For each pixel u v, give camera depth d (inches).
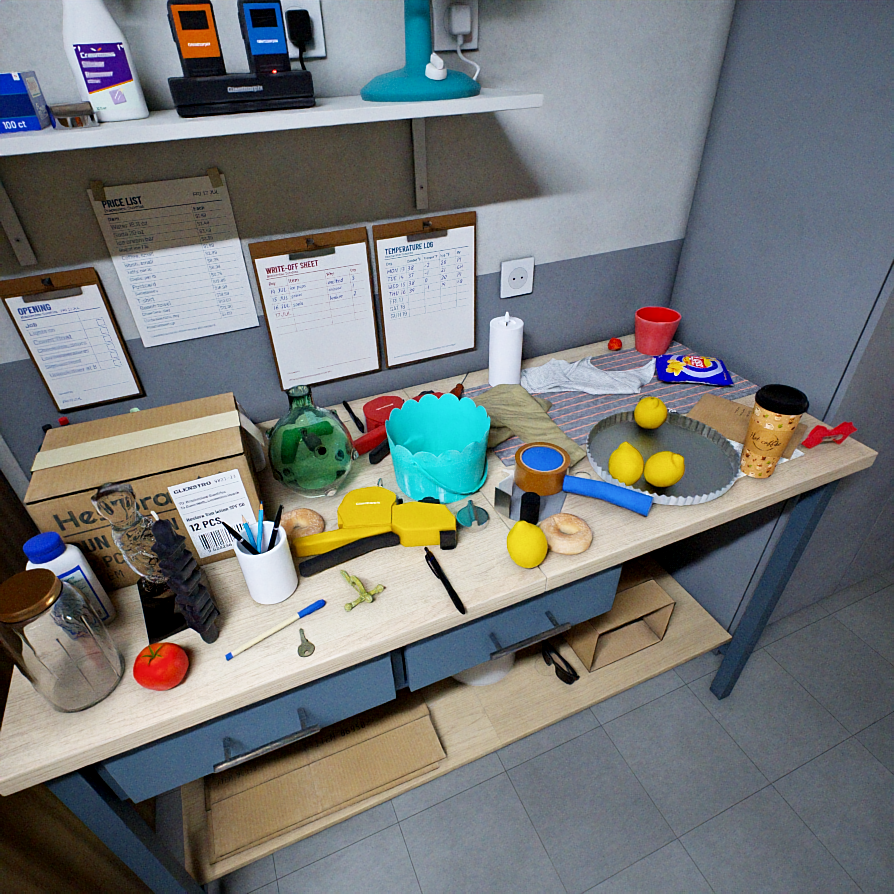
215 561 35.73
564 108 44.57
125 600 33.56
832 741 59.56
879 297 41.14
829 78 40.31
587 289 55.22
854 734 60.05
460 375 54.51
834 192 42.05
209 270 40.67
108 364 41.02
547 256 51.39
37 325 37.91
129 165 35.64
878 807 54.32
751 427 38.90
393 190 42.88
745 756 58.70
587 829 53.85
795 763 57.93
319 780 49.36
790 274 46.96
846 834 52.61
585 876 50.81
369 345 48.49
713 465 41.53
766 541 56.57
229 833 46.24
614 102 45.91
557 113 44.57
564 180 47.95
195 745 31.31
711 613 66.97
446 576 34.19
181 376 44.25
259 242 40.67
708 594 66.61
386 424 39.43
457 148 43.03
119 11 31.59
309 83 30.83
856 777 56.59
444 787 57.39
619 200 51.15
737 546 60.38
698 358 51.56
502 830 54.06
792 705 62.92
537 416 46.70
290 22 33.85
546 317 55.12
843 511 57.95
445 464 37.06
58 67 31.86
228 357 44.90
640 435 44.90
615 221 52.20
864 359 43.74
